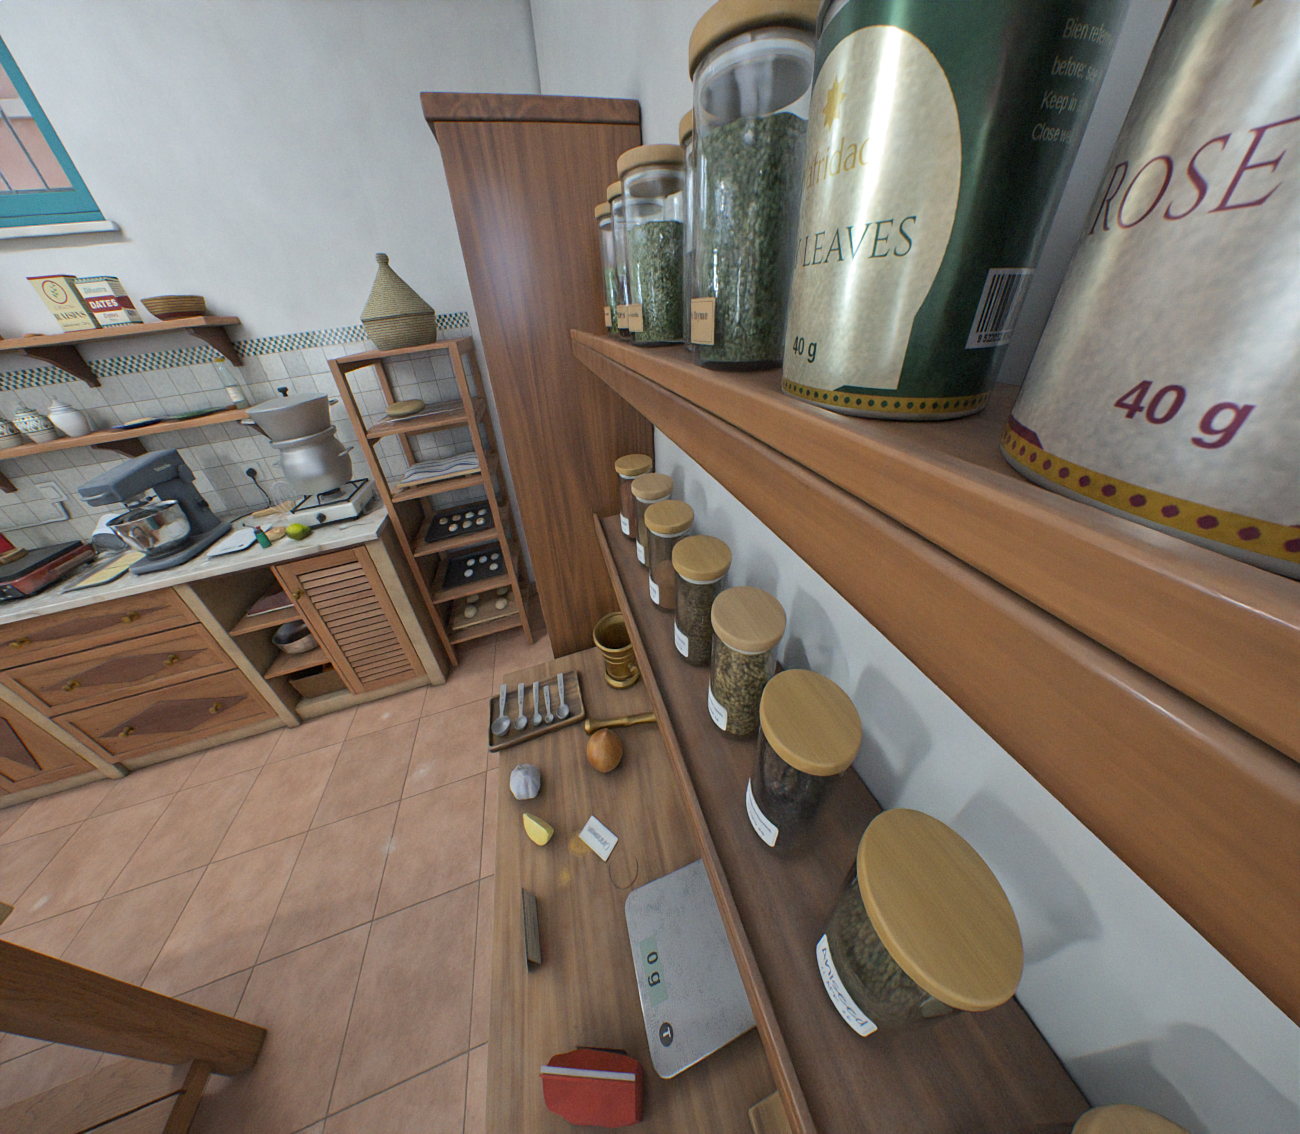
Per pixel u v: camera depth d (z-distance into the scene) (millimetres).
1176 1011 137
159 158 1243
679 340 402
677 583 400
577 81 851
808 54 150
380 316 1368
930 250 96
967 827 219
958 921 143
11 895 1288
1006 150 83
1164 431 54
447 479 1761
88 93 1130
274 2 1178
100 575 1378
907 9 80
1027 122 80
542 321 598
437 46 1349
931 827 171
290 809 1517
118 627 1387
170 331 1396
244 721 1741
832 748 206
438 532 1921
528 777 621
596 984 447
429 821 1463
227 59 1198
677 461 643
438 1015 1029
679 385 161
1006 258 94
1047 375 73
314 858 1366
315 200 1429
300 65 1259
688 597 382
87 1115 770
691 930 470
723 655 333
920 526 62
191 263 1387
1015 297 101
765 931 236
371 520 1607
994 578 52
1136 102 59
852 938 176
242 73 1223
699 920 478
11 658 1301
